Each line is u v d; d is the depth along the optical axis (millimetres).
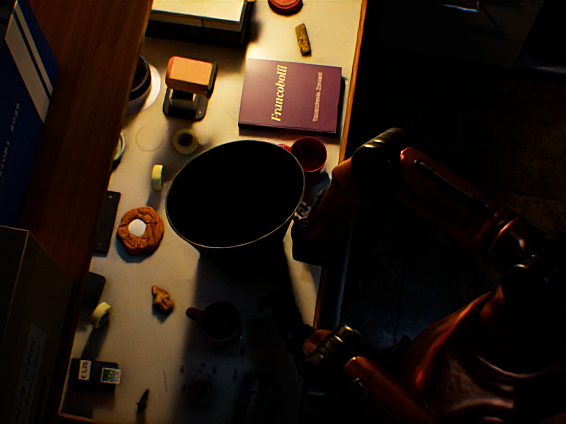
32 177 1467
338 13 2172
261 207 1927
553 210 2972
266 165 1836
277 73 2097
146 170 2051
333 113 2067
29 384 1252
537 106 3084
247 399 1884
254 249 1756
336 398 1400
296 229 1797
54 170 1471
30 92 1400
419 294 2888
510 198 2984
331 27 2160
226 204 1920
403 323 2860
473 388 1461
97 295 1939
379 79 3110
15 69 1316
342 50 2142
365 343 1396
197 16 2025
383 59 3133
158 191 2037
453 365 1473
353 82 2116
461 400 1455
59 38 1543
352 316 2867
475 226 1387
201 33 2098
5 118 1307
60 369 1375
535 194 2988
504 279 1365
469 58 2986
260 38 2151
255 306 1960
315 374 1408
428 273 2908
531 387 1456
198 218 1919
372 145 1466
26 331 1207
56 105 1505
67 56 1533
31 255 1183
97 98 1509
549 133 3054
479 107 3081
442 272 2909
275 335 1941
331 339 1416
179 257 1992
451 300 2882
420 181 1435
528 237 1355
